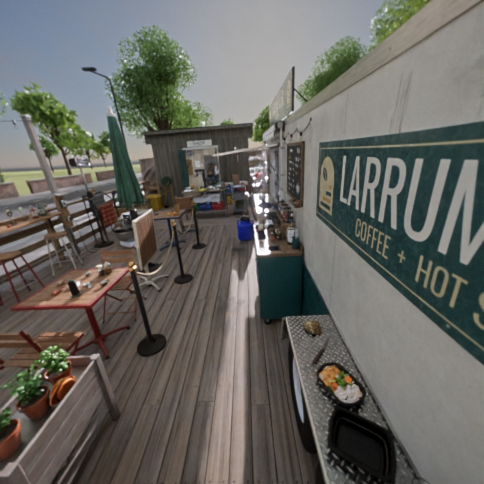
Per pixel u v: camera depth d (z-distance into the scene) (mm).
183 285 3647
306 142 1997
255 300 3149
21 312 3297
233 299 3208
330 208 1482
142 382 2116
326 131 1499
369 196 999
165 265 4367
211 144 8608
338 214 1356
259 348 2380
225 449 1602
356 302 1201
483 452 597
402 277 812
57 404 1430
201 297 3308
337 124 1319
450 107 614
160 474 1516
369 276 1053
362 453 907
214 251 4820
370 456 899
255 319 2795
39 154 4456
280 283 2450
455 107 600
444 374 680
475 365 588
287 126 2821
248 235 5182
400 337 859
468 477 647
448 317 638
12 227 3692
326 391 1132
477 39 552
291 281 2438
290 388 1961
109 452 1650
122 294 3528
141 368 2257
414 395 812
